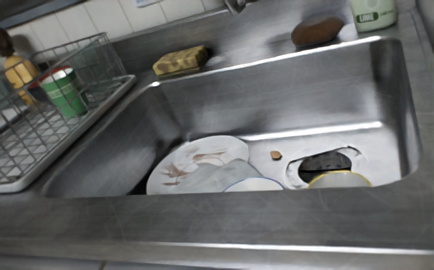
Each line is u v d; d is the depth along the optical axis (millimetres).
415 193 304
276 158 700
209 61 788
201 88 760
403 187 313
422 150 344
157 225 384
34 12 918
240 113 762
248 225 339
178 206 399
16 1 1011
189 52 779
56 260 449
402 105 587
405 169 550
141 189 741
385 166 582
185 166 773
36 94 790
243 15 744
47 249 438
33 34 975
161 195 427
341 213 313
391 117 648
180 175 750
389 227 285
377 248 269
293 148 709
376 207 305
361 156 626
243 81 719
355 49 616
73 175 603
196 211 381
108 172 672
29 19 936
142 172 753
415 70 468
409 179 318
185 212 386
